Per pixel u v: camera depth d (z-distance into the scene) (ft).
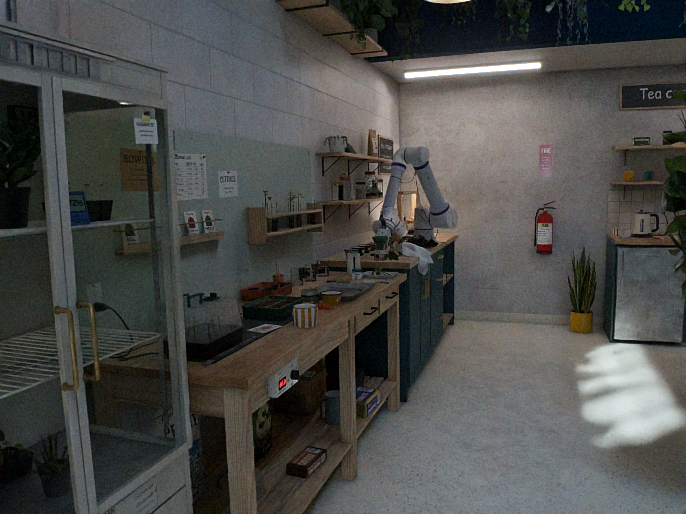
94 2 5.947
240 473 5.450
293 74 10.884
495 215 18.392
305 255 11.536
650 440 9.757
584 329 16.952
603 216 17.303
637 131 16.683
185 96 7.585
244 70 9.082
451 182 18.732
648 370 13.458
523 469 8.940
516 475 8.759
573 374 13.373
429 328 13.952
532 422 10.729
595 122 17.044
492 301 18.769
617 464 8.964
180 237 7.282
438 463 9.238
